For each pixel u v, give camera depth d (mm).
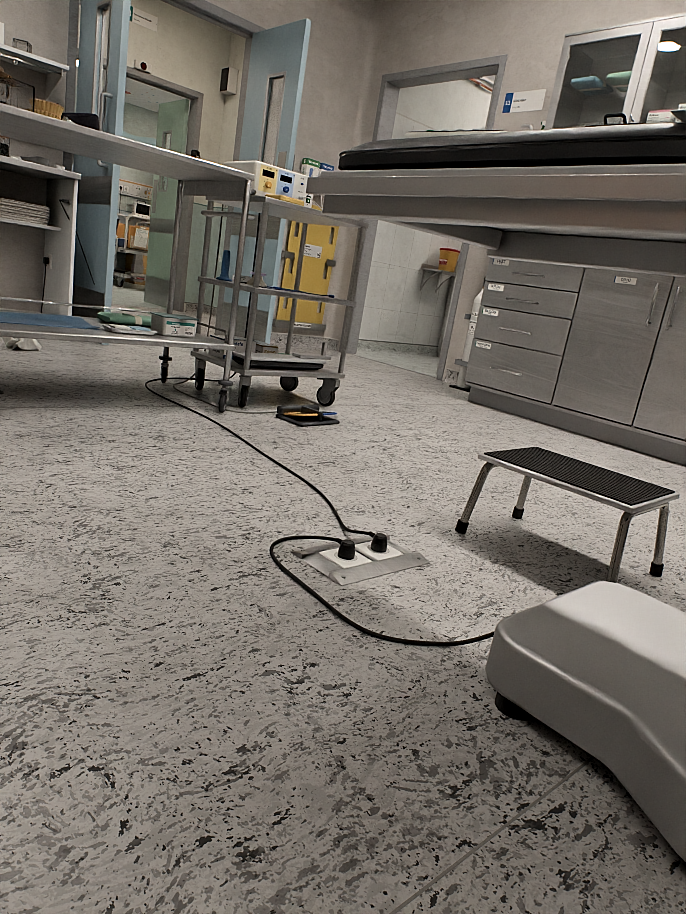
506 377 3673
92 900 587
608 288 3209
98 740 776
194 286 7003
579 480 1491
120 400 2508
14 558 1172
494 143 825
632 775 771
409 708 932
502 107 4241
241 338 2955
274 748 811
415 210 928
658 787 729
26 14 3537
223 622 1076
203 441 2130
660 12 3494
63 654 925
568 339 3382
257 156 4434
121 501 1516
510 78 4185
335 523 1599
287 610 1148
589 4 3776
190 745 793
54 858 620
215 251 6904
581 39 3492
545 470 1534
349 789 765
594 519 1984
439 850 701
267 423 2529
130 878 613
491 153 830
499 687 933
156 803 701
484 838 726
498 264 3666
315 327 5450
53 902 579
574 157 749
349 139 5173
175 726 820
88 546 1265
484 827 742
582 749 905
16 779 702
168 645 988
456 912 633
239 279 2467
